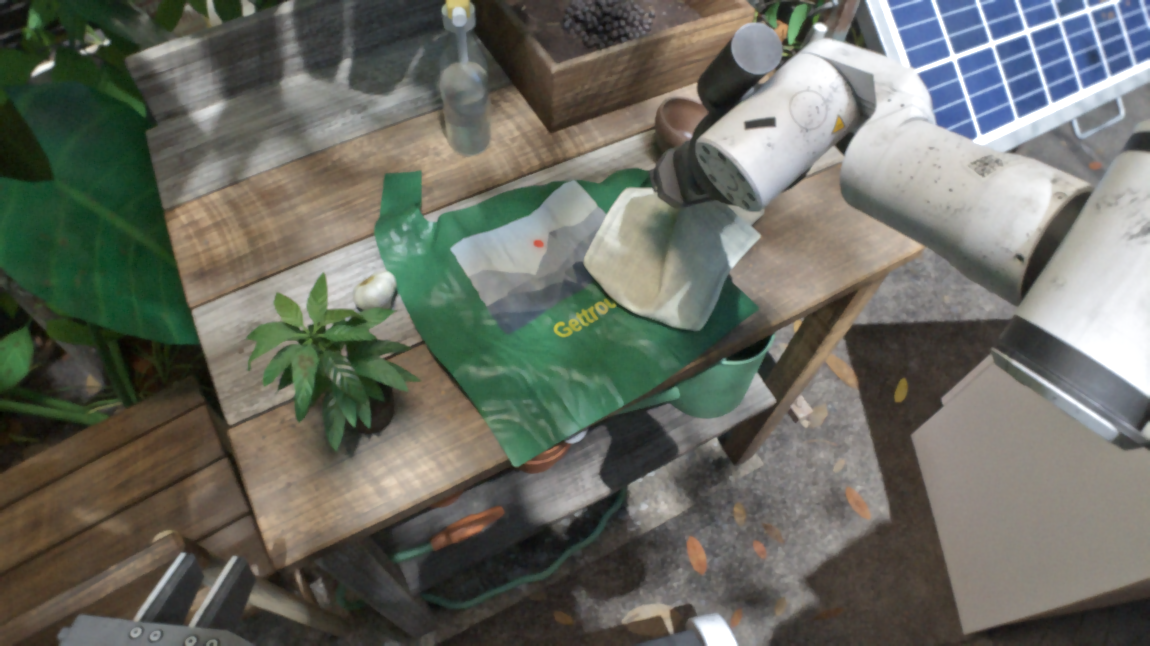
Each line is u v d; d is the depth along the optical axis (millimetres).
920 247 821
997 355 298
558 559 1358
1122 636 1308
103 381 1490
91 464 985
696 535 1410
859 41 2262
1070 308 269
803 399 1543
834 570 1380
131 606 618
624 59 842
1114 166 278
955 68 1024
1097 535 972
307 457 657
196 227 791
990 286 350
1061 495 1056
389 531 1074
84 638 316
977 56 1039
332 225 799
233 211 805
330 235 792
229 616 361
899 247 817
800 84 454
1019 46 1071
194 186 823
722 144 453
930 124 390
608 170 858
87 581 574
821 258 803
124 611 618
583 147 876
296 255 776
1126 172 266
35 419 1465
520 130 887
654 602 1340
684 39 865
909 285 1752
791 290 778
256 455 656
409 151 862
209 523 953
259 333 535
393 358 716
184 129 872
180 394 1052
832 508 1448
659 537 1406
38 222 757
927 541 1415
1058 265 284
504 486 1120
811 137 455
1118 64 1161
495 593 1320
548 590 1344
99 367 1441
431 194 828
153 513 955
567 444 1048
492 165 855
